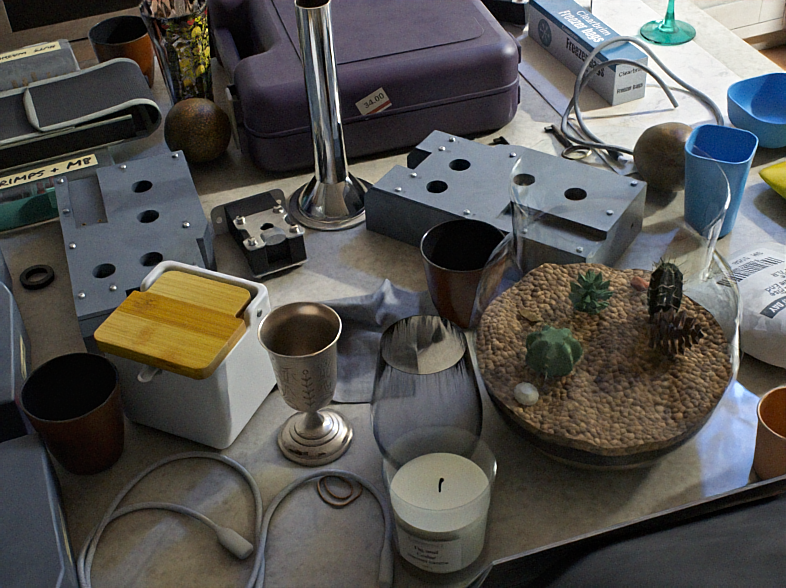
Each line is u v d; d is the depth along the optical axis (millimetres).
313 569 826
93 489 898
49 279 1105
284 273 1100
